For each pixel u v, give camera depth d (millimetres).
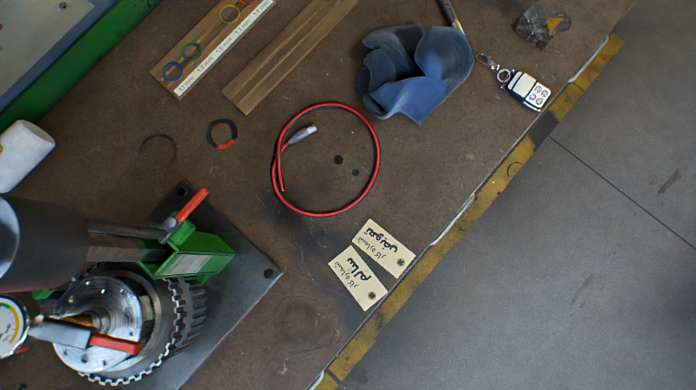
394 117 643
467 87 647
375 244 607
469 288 1439
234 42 669
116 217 632
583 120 1531
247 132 648
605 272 1431
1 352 349
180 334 476
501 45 657
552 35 610
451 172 624
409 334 1420
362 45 667
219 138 648
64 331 368
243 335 593
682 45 1569
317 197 625
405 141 635
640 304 1407
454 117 639
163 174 641
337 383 1400
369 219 614
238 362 586
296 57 659
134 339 420
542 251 1452
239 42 677
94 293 430
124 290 434
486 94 644
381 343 1418
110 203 636
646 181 1482
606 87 1551
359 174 629
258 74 656
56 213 254
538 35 630
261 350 588
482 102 641
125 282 435
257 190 631
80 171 648
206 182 636
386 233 610
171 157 646
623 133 1517
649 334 1389
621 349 1384
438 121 639
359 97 651
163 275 425
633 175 1487
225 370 585
